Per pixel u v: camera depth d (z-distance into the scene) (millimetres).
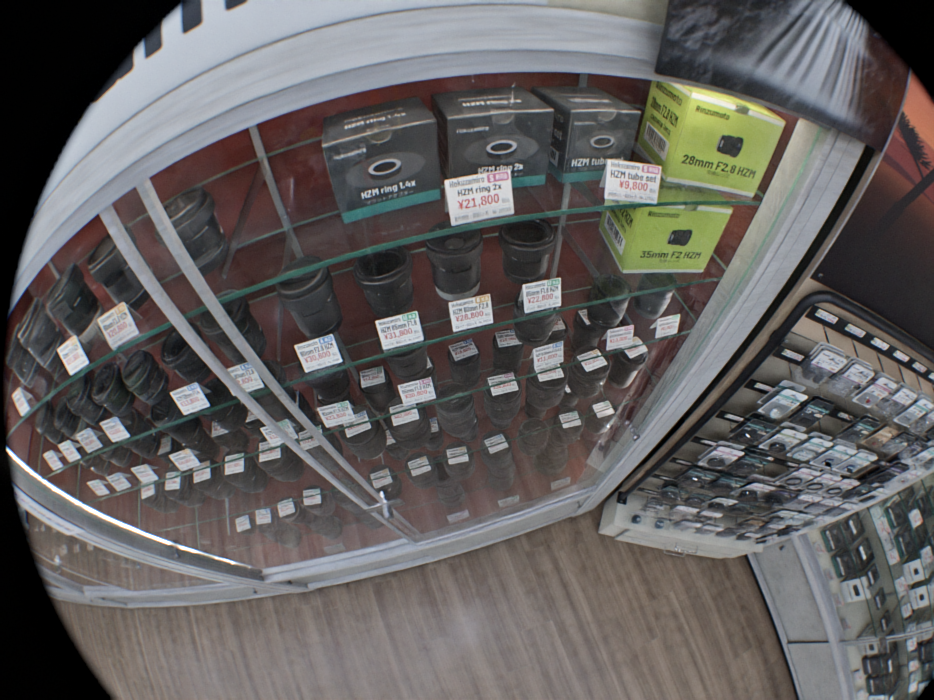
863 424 582
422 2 130
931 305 404
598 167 388
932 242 320
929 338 456
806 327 606
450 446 997
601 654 1491
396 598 1595
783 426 711
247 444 763
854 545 1145
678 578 1685
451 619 1564
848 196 769
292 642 1405
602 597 1642
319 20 117
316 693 1279
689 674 1410
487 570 1698
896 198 315
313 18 114
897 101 181
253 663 1297
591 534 1807
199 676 1161
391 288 431
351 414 556
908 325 468
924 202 283
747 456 856
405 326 448
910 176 271
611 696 1373
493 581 1672
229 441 697
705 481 1005
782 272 507
